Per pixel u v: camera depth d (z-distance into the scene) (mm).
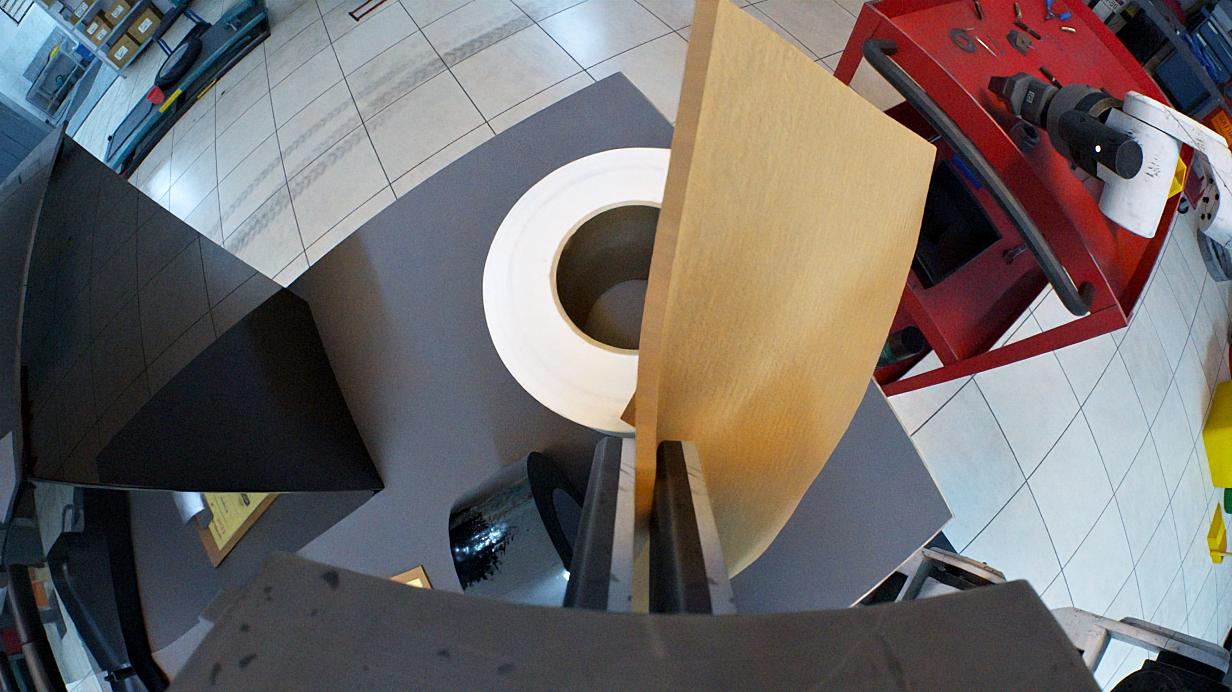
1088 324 348
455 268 334
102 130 1941
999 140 353
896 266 149
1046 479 1023
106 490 85
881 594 657
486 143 356
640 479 87
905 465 283
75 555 86
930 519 273
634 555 103
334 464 254
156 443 118
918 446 1087
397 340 327
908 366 994
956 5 435
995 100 395
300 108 1512
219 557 199
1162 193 170
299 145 1460
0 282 54
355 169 1395
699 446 124
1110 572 914
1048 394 1072
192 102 1663
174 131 1657
